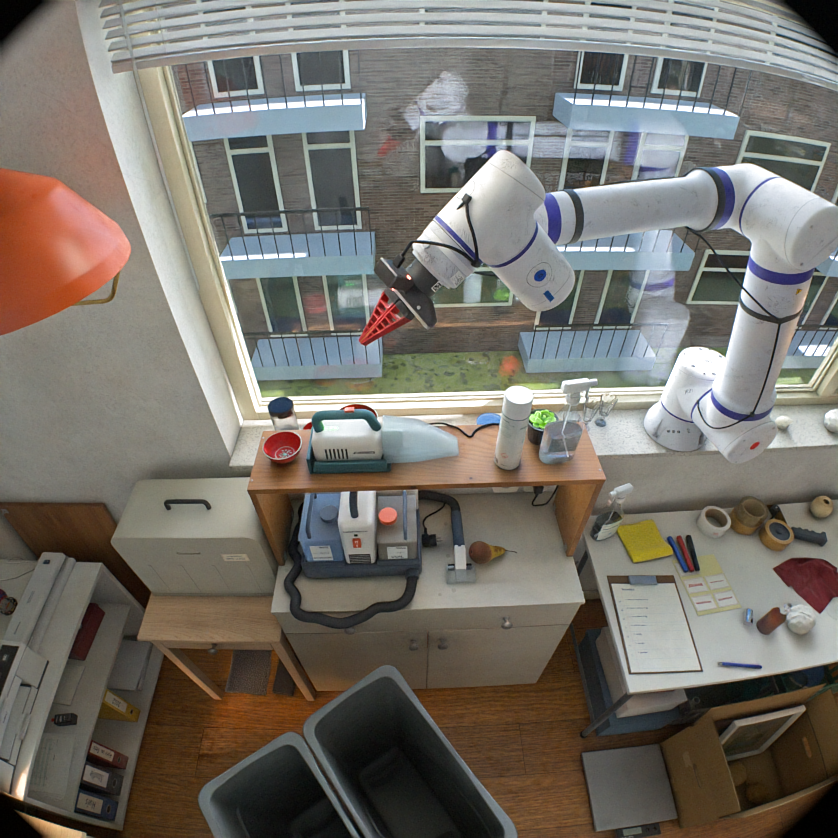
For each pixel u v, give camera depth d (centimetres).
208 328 134.4
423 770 155.7
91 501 163.9
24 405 131.3
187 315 121.0
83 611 150.2
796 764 152.5
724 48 80.2
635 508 174.6
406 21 77.8
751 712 152.3
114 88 84.3
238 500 137.4
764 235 86.3
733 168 90.3
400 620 142.0
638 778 165.9
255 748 179.7
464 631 149.3
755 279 93.6
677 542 160.8
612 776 167.2
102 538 173.9
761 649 132.5
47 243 62.3
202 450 146.5
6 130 80.9
